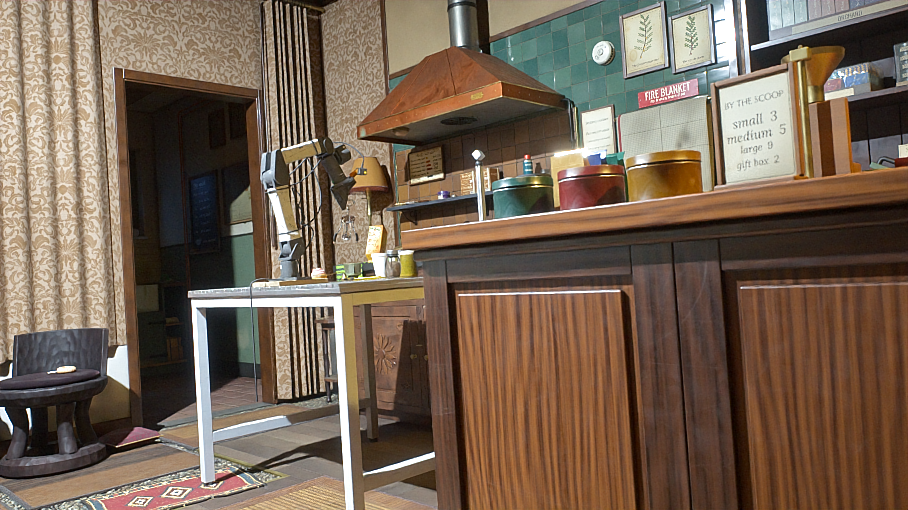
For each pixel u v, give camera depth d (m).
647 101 3.278
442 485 1.378
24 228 3.627
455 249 1.311
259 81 4.741
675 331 1.020
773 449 0.929
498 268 1.260
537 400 1.208
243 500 2.632
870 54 2.608
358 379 4.039
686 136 3.053
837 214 0.848
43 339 3.565
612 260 1.092
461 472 1.349
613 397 1.101
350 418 2.063
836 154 1.225
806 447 0.899
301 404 4.612
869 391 0.847
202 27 4.470
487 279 1.280
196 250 6.545
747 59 2.686
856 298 0.854
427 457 2.271
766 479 0.936
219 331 6.395
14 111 3.621
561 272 1.162
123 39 4.108
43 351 3.556
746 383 0.960
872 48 2.603
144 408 4.825
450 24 3.886
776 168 0.967
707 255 0.983
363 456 3.174
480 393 1.303
